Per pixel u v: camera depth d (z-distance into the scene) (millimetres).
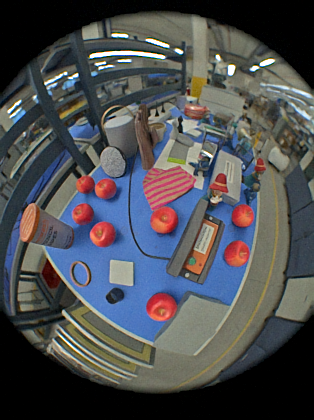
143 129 300
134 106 837
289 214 1046
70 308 230
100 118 491
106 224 283
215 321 154
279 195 1258
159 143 525
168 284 257
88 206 320
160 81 6306
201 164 357
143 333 179
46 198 460
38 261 955
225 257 245
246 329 452
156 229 276
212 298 223
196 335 138
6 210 191
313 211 464
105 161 379
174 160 456
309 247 394
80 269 275
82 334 181
